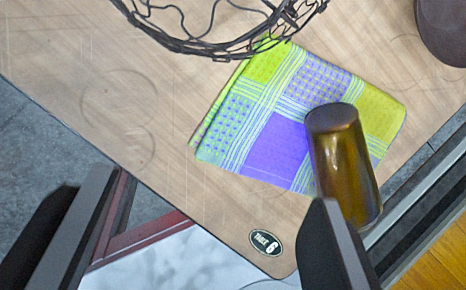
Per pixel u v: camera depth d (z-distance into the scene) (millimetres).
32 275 57
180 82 361
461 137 1511
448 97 487
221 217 405
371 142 436
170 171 375
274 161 400
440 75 475
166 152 370
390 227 1391
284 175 404
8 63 307
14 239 1028
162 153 368
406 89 460
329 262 87
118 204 562
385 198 1483
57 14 313
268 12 379
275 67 378
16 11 302
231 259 511
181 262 485
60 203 75
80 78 329
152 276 474
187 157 378
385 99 431
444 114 490
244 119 378
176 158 374
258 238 427
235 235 415
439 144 1529
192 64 362
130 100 348
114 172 84
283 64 380
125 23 334
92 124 340
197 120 374
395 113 433
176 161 375
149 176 368
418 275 1265
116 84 341
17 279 59
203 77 368
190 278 494
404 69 453
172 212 519
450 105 491
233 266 514
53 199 76
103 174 83
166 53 351
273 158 399
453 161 1450
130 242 482
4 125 967
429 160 1519
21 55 310
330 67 400
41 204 73
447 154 1489
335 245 88
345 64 422
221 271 509
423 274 1273
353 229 102
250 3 371
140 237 486
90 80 332
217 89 376
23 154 996
